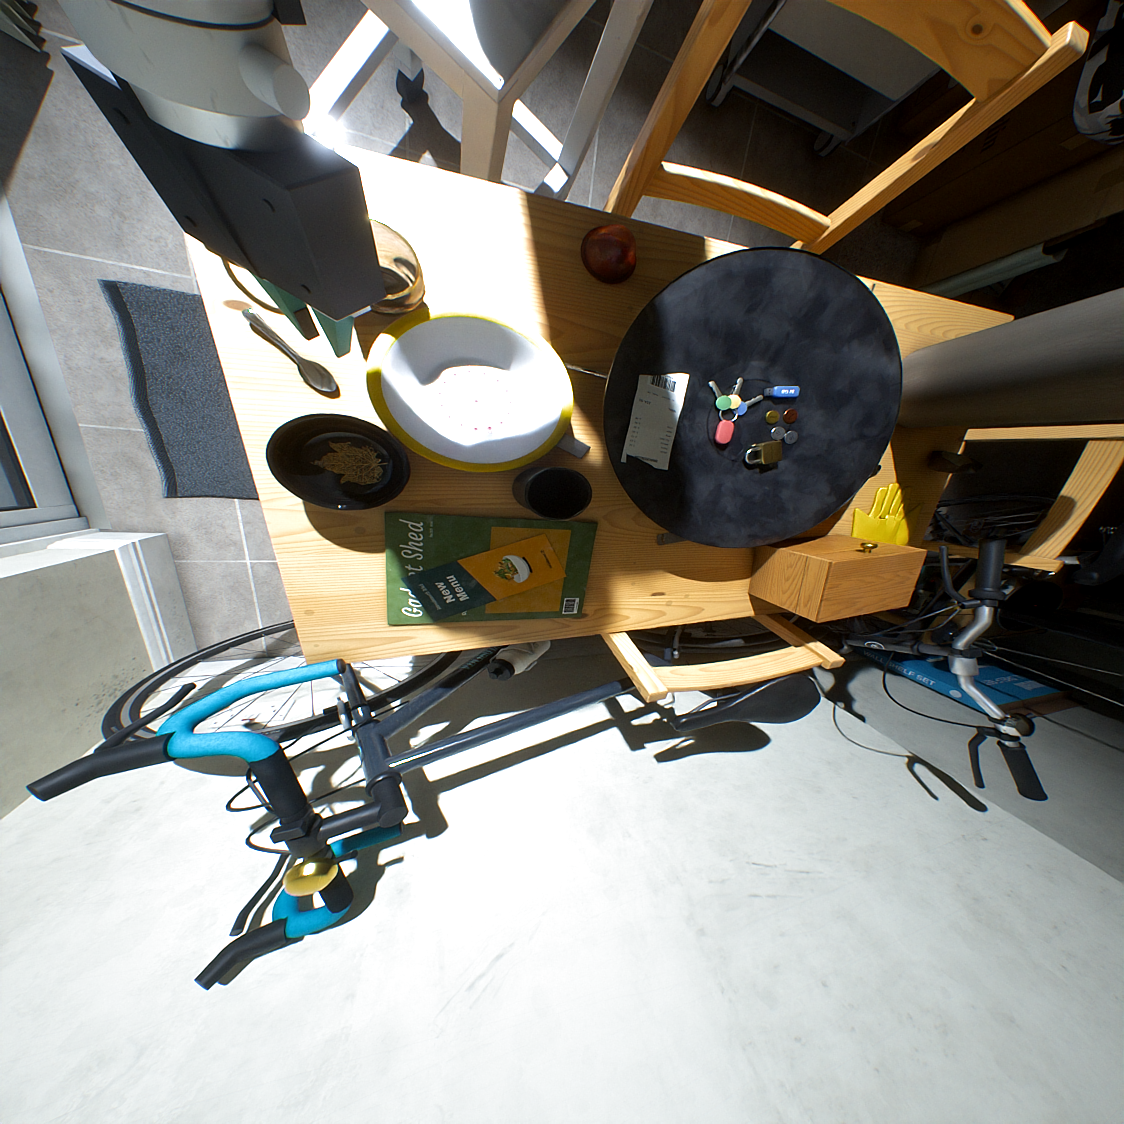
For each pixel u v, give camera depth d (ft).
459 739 1.923
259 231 0.712
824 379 1.830
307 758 2.738
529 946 1.755
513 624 1.968
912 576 2.047
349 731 2.103
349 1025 1.469
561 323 1.515
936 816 2.668
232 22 0.480
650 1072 1.412
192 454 3.126
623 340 1.406
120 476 3.054
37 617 2.317
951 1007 1.661
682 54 1.276
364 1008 1.518
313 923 1.602
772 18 2.617
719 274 1.423
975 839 2.509
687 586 2.233
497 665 2.631
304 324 1.050
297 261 0.740
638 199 1.785
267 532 3.514
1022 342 1.552
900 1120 1.348
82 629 2.603
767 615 2.557
